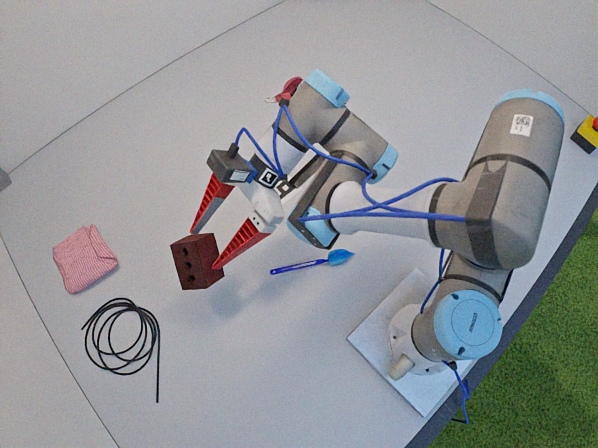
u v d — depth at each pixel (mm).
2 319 502
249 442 552
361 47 939
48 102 728
